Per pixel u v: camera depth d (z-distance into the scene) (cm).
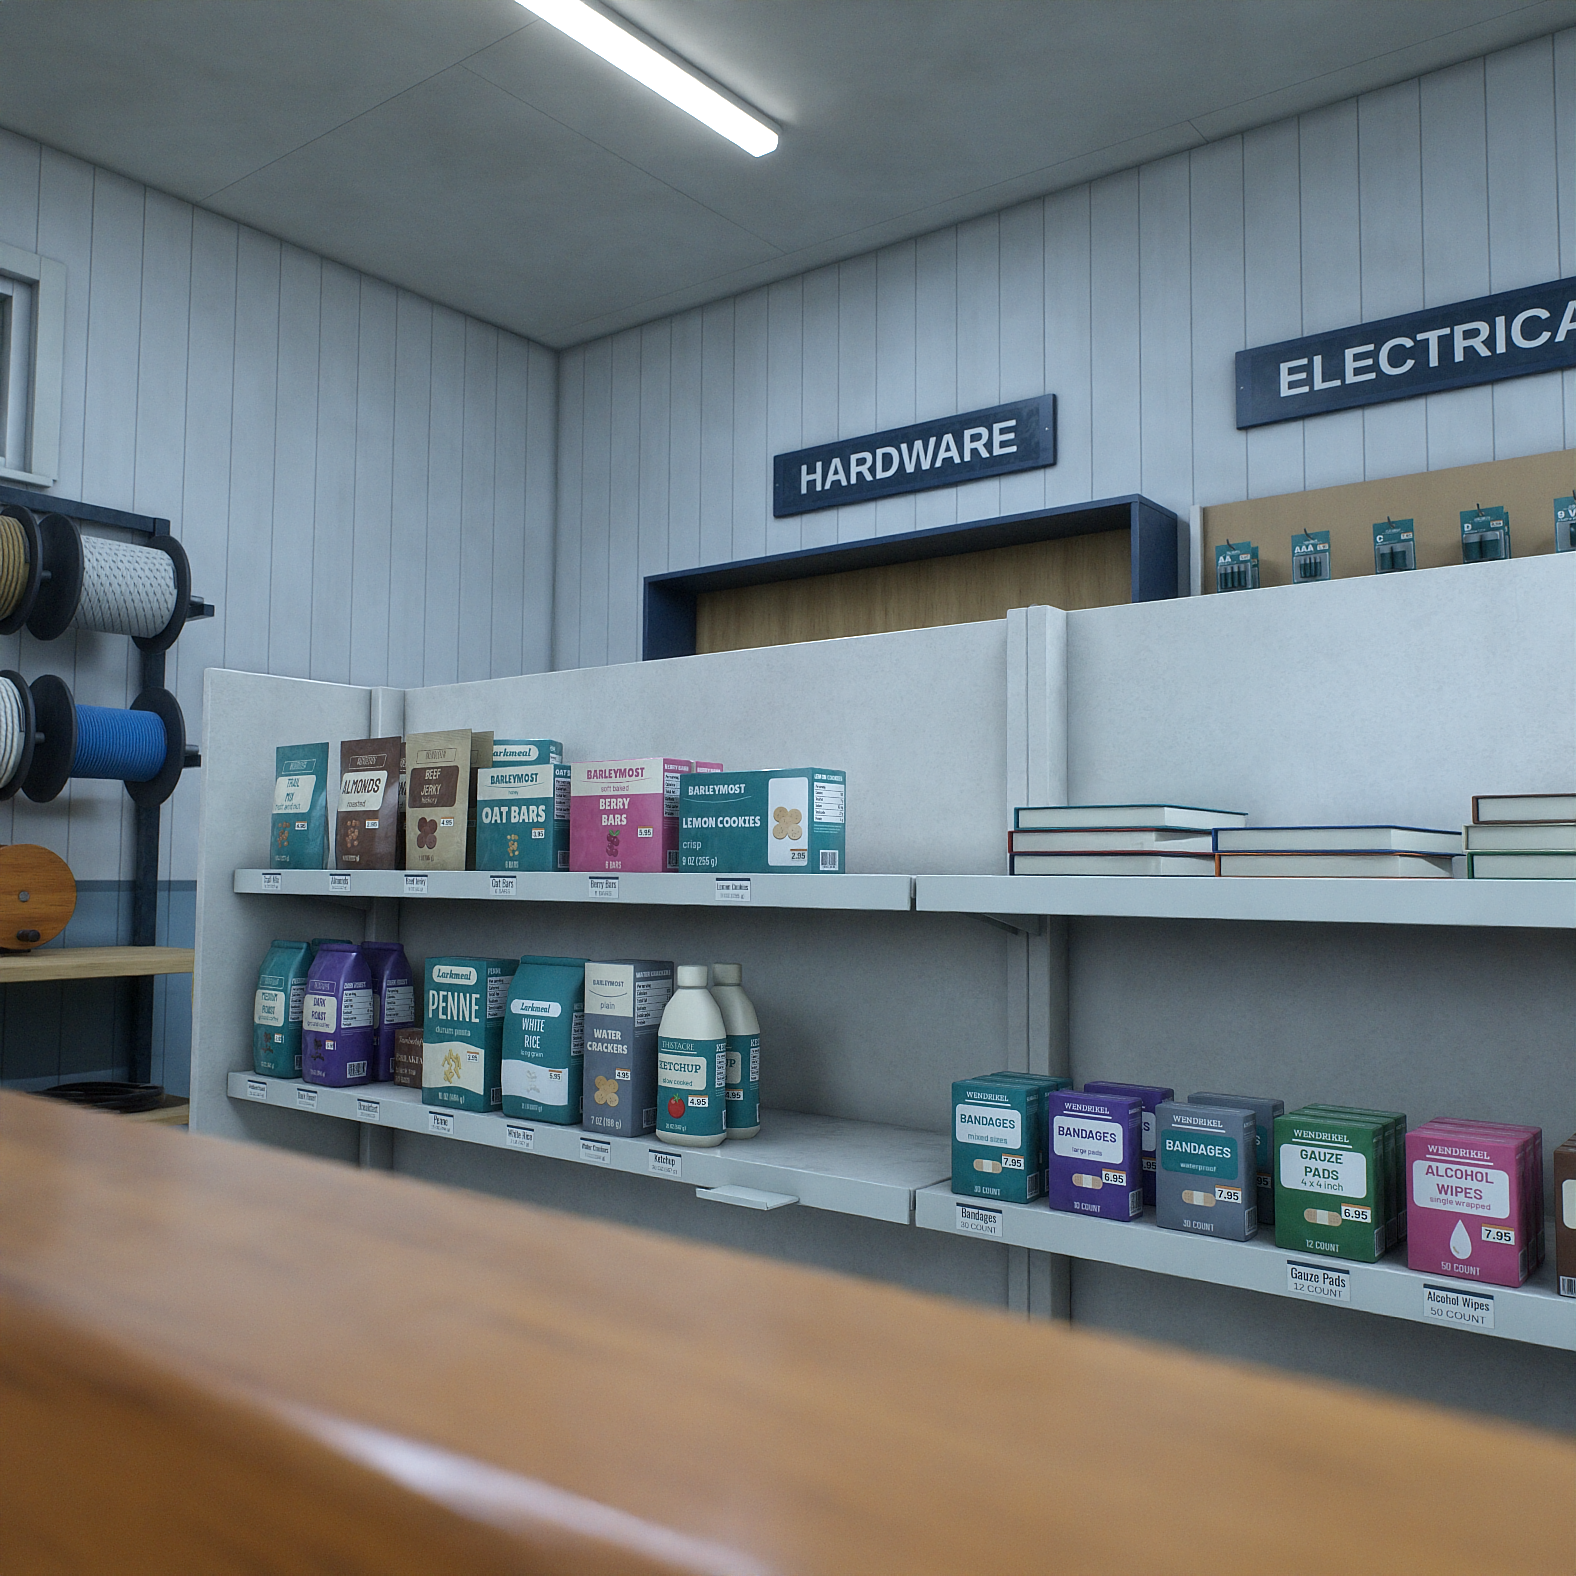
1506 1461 11.4
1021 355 377.7
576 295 443.2
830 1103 174.8
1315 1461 11.3
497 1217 19.1
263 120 341.0
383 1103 184.1
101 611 329.4
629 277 429.5
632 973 160.2
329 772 223.2
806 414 421.9
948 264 393.6
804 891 143.7
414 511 440.3
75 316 358.1
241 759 211.2
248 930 211.2
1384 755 136.6
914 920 168.7
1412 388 313.7
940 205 381.7
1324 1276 110.3
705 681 191.3
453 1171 217.8
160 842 371.4
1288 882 113.7
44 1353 14.7
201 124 343.0
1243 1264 114.3
